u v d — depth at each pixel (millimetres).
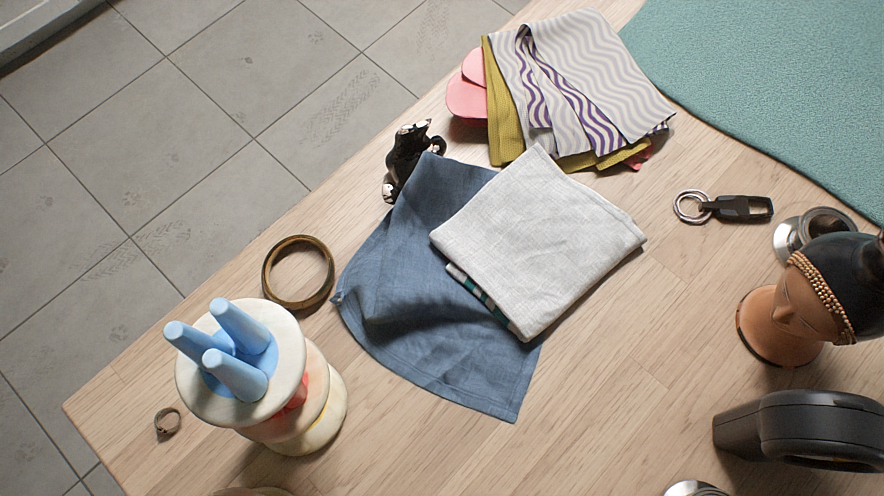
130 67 1806
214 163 1670
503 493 494
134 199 1631
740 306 546
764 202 588
